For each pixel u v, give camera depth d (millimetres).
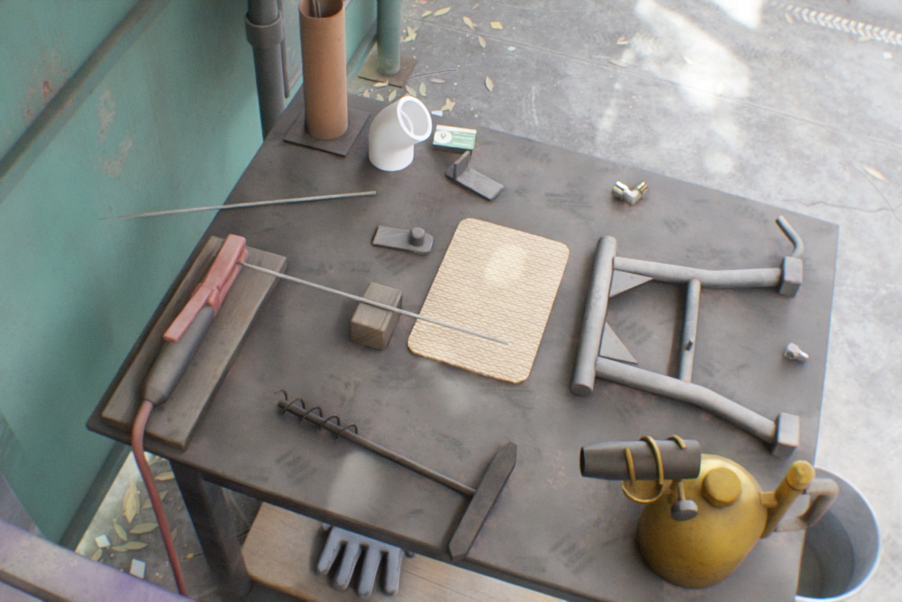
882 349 2063
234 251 1121
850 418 1951
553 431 1059
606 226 1245
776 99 2562
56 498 1561
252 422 1050
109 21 1331
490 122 2448
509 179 1289
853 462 1887
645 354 1126
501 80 2550
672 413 1078
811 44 2727
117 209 1515
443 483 1006
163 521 1131
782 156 2424
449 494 1008
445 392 1084
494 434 1054
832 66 2669
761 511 906
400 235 1215
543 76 2568
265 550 1547
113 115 1421
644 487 882
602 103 2512
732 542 884
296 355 1106
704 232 1246
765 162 2407
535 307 1155
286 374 1090
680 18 2762
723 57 2661
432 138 1330
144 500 1783
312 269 1183
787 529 959
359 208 1247
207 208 1232
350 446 1038
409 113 1273
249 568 1526
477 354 1111
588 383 1072
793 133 2481
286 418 1055
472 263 1192
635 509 1004
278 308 1145
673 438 844
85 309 1501
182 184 1716
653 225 1249
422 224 1234
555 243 1218
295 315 1140
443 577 1533
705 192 1290
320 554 1548
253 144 1978
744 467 1038
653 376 1080
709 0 2829
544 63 2602
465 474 1023
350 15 2315
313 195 1258
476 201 1262
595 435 1057
